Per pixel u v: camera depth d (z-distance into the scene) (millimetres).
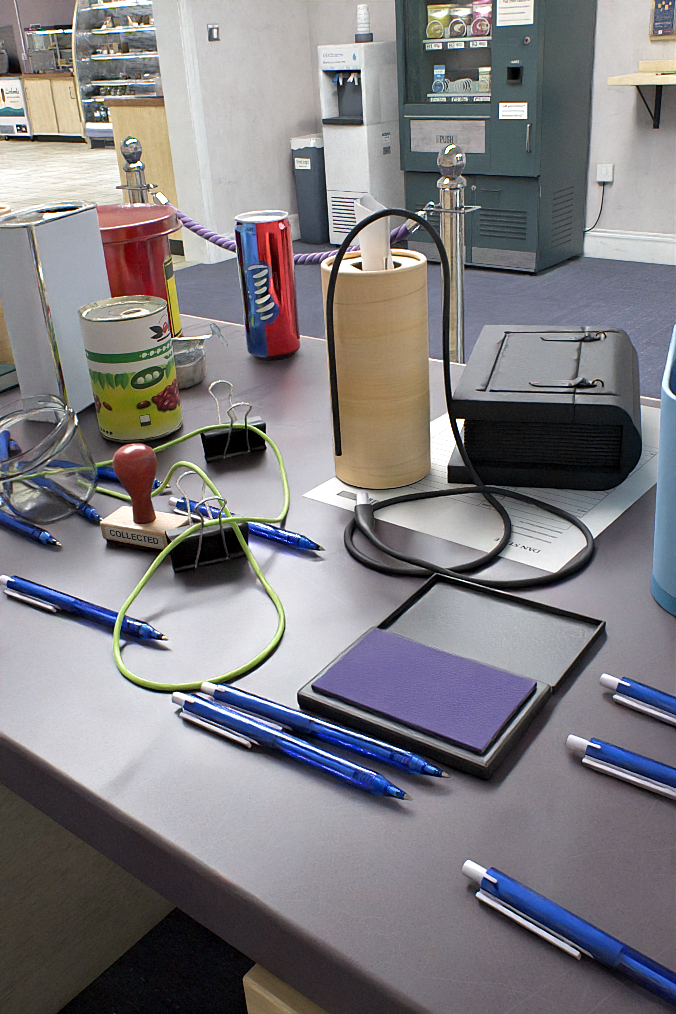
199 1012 1346
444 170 1959
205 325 1166
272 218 983
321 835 420
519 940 366
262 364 1016
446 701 478
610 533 645
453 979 353
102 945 1398
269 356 1014
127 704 510
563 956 359
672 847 402
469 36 4860
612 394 687
